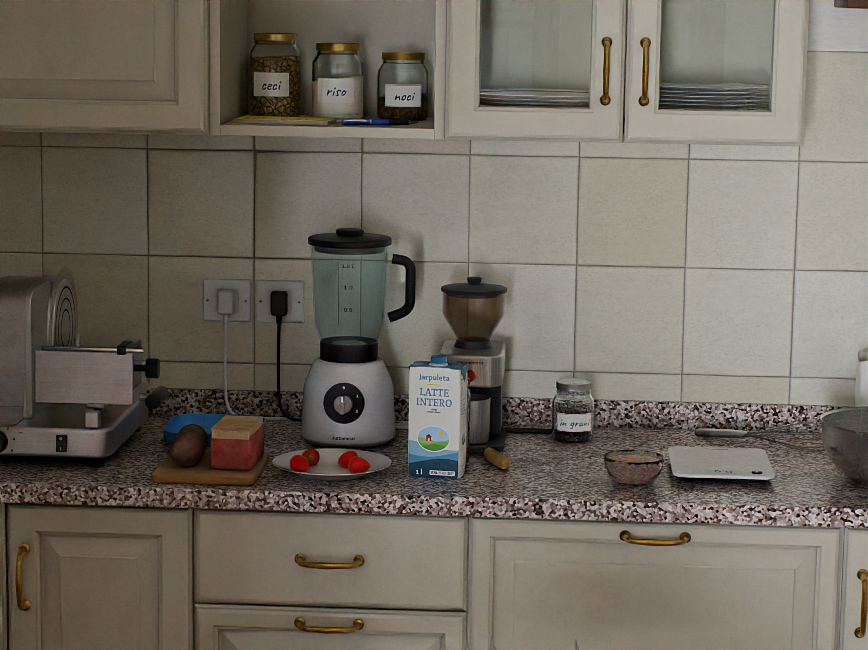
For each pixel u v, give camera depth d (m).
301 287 3.996
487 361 3.717
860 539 3.423
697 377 3.983
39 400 3.569
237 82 3.818
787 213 3.924
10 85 3.642
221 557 3.497
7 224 4.023
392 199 3.968
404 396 4.006
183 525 3.493
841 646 3.459
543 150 3.936
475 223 3.965
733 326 3.963
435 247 3.977
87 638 3.536
